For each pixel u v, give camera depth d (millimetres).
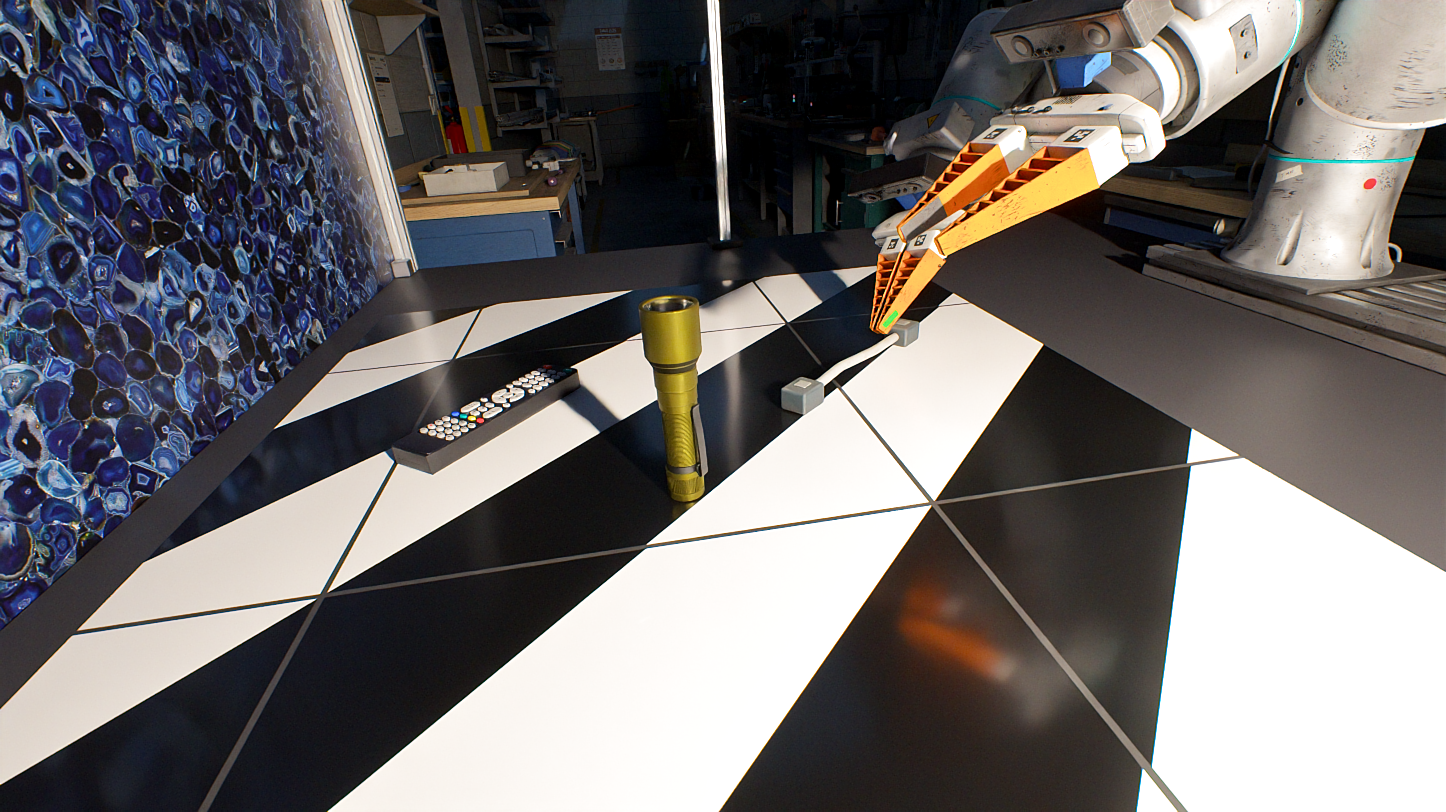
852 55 4022
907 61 4154
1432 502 432
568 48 10281
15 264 437
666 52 10507
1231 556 394
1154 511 438
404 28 2648
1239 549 400
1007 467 496
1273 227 746
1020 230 1221
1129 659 331
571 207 3376
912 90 4132
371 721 322
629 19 10232
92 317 494
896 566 403
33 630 395
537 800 281
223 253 667
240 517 492
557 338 816
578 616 379
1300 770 275
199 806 287
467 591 404
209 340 628
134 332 534
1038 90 700
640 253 1222
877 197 732
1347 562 384
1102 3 382
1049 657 334
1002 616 361
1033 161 426
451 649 362
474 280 1106
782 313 856
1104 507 445
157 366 555
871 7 3861
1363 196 689
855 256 1112
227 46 722
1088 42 404
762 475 505
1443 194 1440
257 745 313
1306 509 431
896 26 3952
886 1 3859
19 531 417
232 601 407
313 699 336
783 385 652
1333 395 573
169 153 604
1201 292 835
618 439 570
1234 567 386
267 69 803
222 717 329
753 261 1119
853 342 748
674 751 298
